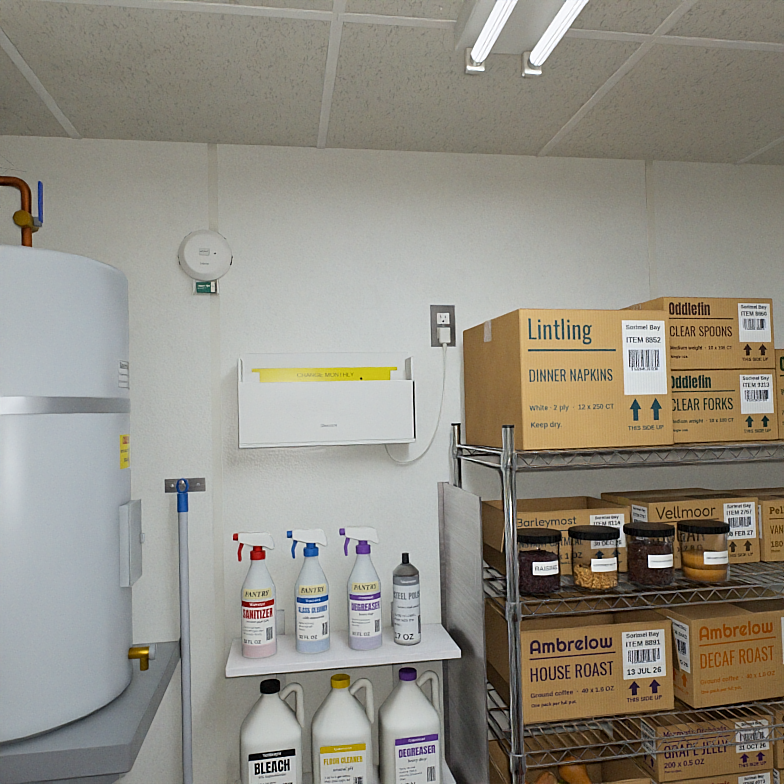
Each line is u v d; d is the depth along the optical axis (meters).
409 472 1.747
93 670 1.234
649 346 1.444
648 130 1.683
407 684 1.596
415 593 1.576
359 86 1.422
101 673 1.251
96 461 1.258
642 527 1.428
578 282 1.839
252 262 1.702
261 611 1.508
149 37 1.222
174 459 1.655
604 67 1.369
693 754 1.541
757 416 1.552
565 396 1.395
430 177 1.783
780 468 1.916
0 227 1.611
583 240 1.846
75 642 1.203
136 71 1.340
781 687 1.533
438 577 1.749
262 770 1.483
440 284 1.777
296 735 1.515
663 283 1.879
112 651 1.284
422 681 1.613
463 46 1.195
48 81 1.371
